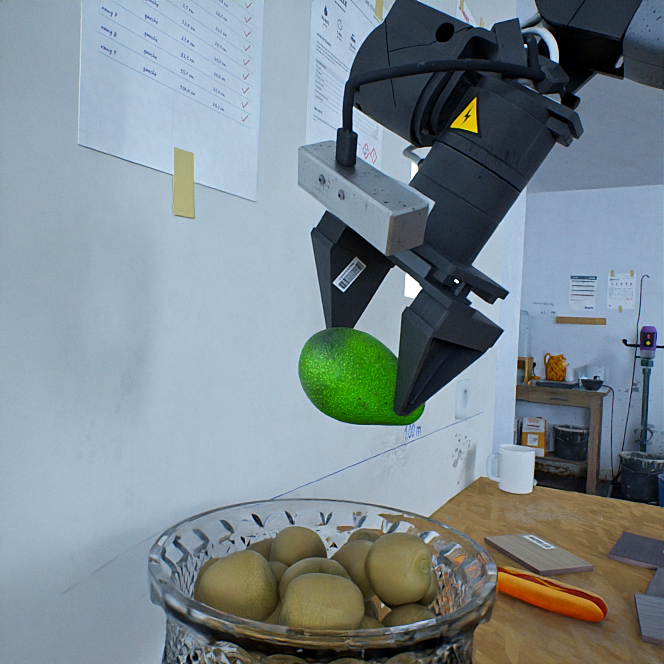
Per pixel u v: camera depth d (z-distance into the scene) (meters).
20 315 0.380
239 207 0.573
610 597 0.815
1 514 0.375
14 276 0.375
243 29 0.564
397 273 0.935
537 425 4.839
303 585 0.339
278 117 0.625
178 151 0.495
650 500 4.402
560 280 5.203
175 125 0.491
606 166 4.417
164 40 0.476
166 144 0.483
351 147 0.312
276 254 0.633
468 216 0.345
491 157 0.335
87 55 0.413
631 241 4.945
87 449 0.430
